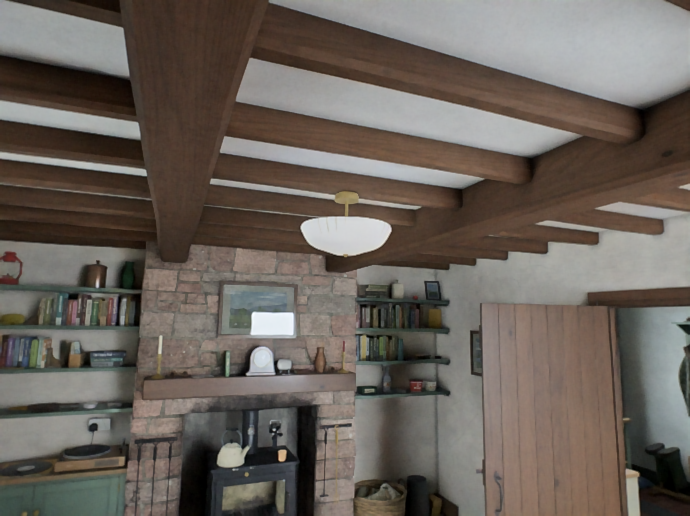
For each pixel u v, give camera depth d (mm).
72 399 3326
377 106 1242
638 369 5314
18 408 3089
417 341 4487
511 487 2494
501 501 2415
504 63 1025
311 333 3625
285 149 1571
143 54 671
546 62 1018
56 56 1028
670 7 835
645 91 1138
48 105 1082
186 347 3254
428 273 4640
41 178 1752
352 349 3738
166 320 3226
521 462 2526
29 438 3199
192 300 3309
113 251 3549
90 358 3401
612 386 2782
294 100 1216
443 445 4329
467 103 1052
